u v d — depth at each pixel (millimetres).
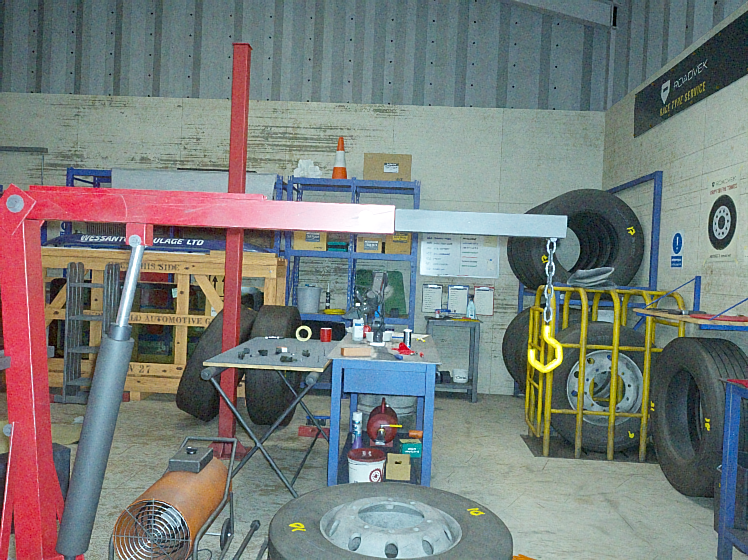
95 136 7093
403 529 2439
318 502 2742
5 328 1550
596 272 4840
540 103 6906
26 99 7124
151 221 1528
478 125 6883
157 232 6515
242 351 3517
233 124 4292
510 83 6981
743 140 3959
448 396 6684
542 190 6861
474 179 6895
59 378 5873
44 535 1568
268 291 5786
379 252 6354
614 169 6421
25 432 1552
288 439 4790
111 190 1543
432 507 2698
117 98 7073
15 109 7133
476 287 6904
